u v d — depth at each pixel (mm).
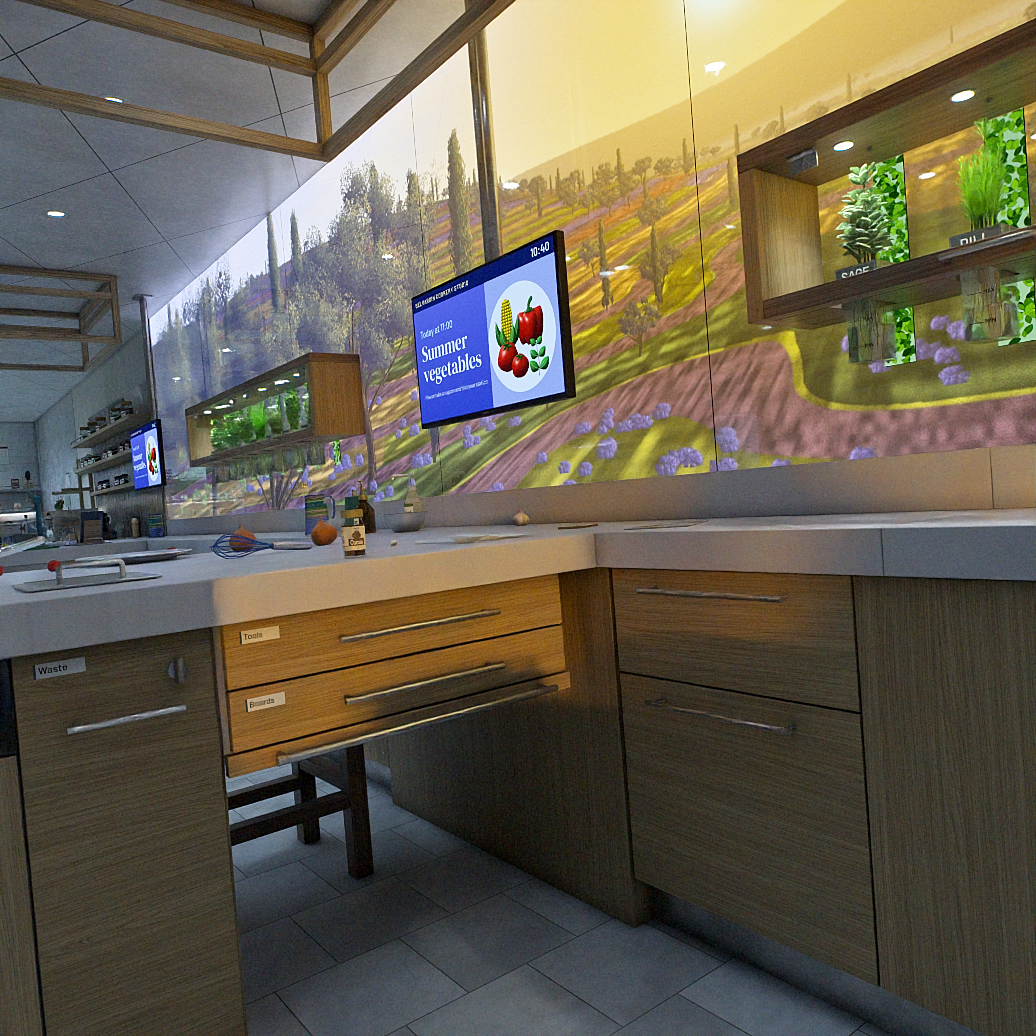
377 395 3525
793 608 1500
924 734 1324
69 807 1256
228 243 4704
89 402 8461
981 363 1594
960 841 1292
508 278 2305
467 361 2495
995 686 1232
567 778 2057
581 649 1976
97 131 3257
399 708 1603
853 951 1457
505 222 2733
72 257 4736
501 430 2841
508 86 2666
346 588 1510
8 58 2711
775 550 1504
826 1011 1559
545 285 2182
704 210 2087
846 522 1537
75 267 4921
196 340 5425
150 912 1321
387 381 3446
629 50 2244
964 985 1305
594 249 2411
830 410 1854
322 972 1824
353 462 3754
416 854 2400
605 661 1912
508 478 2831
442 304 2580
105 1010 1279
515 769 2231
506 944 1880
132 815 1309
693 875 1746
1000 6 1519
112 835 1291
